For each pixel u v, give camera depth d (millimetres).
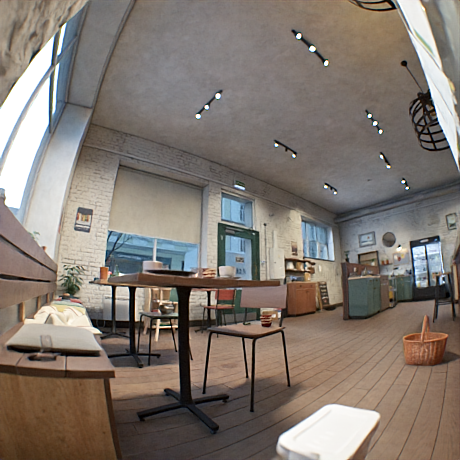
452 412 538
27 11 224
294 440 390
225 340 3087
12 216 602
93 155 3655
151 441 681
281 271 6036
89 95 2759
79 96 2720
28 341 517
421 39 368
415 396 822
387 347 1906
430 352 1162
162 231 4600
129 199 4258
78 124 2896
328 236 8686
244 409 1062
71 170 2920
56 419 400
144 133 4233
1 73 272
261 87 3192
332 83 2945
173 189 4939
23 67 356
